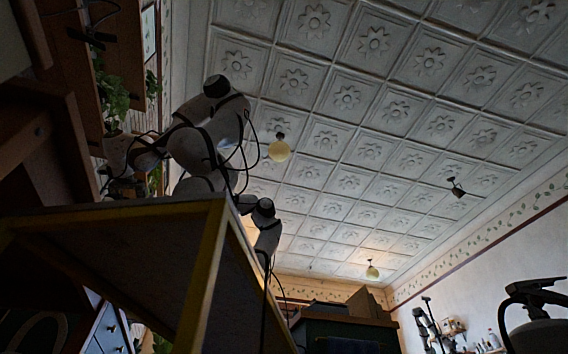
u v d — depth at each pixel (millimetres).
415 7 2434
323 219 4542
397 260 5469
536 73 2850
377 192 4094
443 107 3116
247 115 977
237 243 498
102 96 1207
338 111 3152
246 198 1556
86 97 1116
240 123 934
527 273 3725
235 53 2705
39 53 440
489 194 4132
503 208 4206
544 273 3546
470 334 4290
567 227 3428
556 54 2719
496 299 4031
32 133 474
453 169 3761
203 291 338
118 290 694
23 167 492
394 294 6174
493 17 2490
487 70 2813
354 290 6277
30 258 876
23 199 679
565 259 3379
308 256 5371
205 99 1093
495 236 4246
